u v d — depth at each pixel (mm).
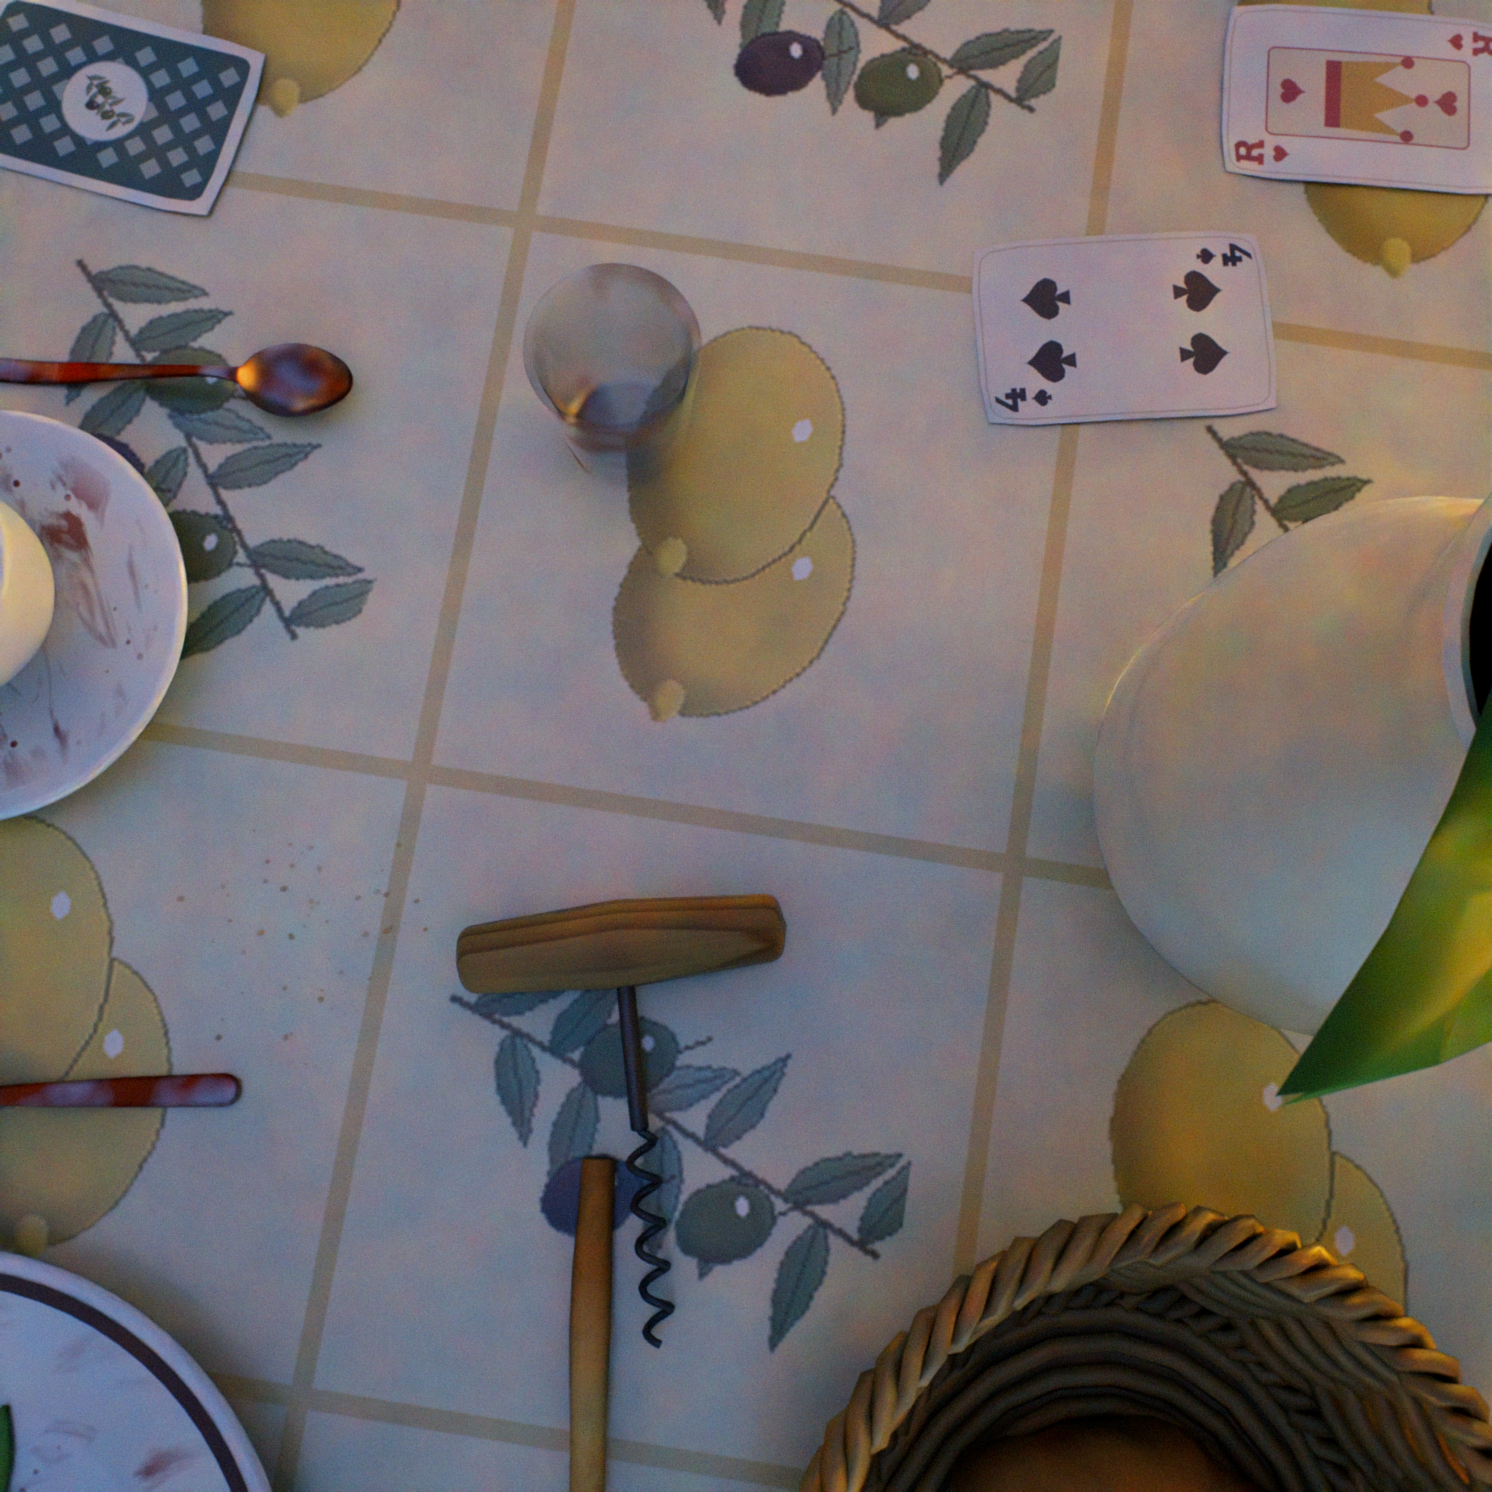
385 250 459
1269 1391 400
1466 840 157
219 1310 410
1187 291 455
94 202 462
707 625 440
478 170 463
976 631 440
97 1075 420
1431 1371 339
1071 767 434
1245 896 308
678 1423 406
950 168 463
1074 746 435
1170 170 463
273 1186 415
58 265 458
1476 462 449
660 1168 416
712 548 444
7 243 459
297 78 468
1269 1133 418
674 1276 412
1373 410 451
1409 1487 373
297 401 448
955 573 443
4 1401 400
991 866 429
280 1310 410
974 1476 381
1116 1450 377
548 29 471
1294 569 308
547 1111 419
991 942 426
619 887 428
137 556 430
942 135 465
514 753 435
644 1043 422
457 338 455
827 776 433
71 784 417
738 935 405
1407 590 267
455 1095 419
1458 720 227
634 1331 410
